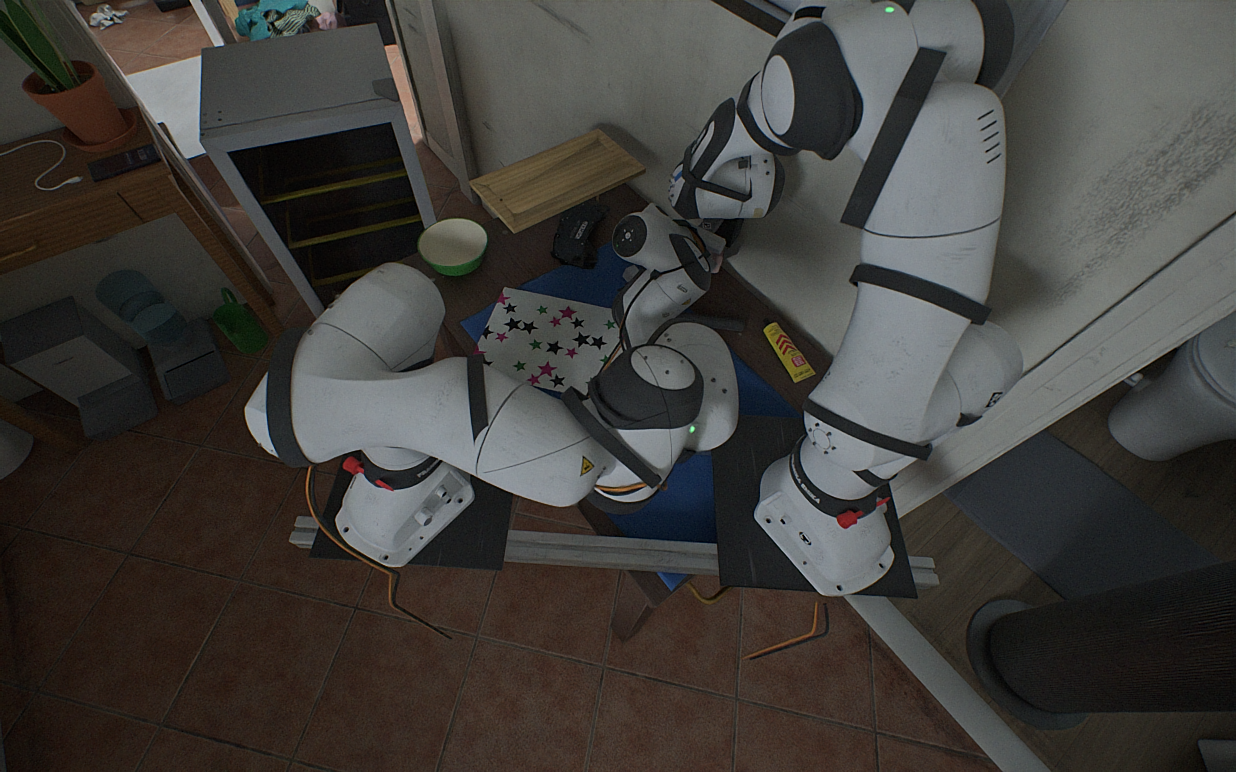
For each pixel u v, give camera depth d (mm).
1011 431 836
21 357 1557
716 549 824
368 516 761
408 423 524
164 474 1706
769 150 688
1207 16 490
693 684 1422
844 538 746
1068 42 574
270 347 1980
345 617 1492
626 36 1129
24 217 1224
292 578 1545
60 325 1622
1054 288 701
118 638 1452
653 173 1285
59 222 1283
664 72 1089
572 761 1327
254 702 1379
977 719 1388
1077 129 604
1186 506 1721
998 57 466
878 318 512
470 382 525
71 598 1504
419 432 526
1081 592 1561
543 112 1575
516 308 1123
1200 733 1387
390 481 737
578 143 1208
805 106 470
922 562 820
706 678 1430
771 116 508
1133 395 1837
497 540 819
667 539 870
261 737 1340
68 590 1515
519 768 1317
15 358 1555
